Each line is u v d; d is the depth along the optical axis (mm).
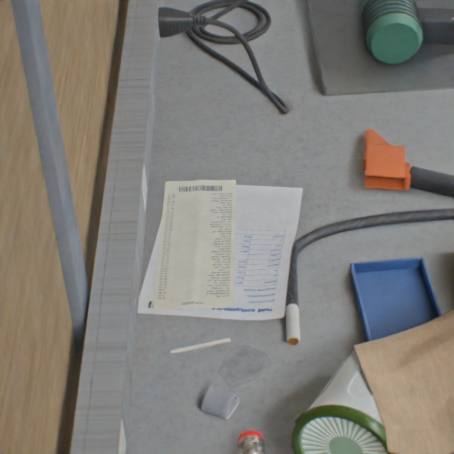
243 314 1088
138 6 1242
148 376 1030
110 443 769
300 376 1025
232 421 986
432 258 1144
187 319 1086
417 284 1110
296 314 1071
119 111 1083
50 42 820
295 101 1372
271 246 1161
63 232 812
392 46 1397
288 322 1063
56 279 808
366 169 1226
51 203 794
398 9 1390
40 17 736
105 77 1124
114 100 1191
